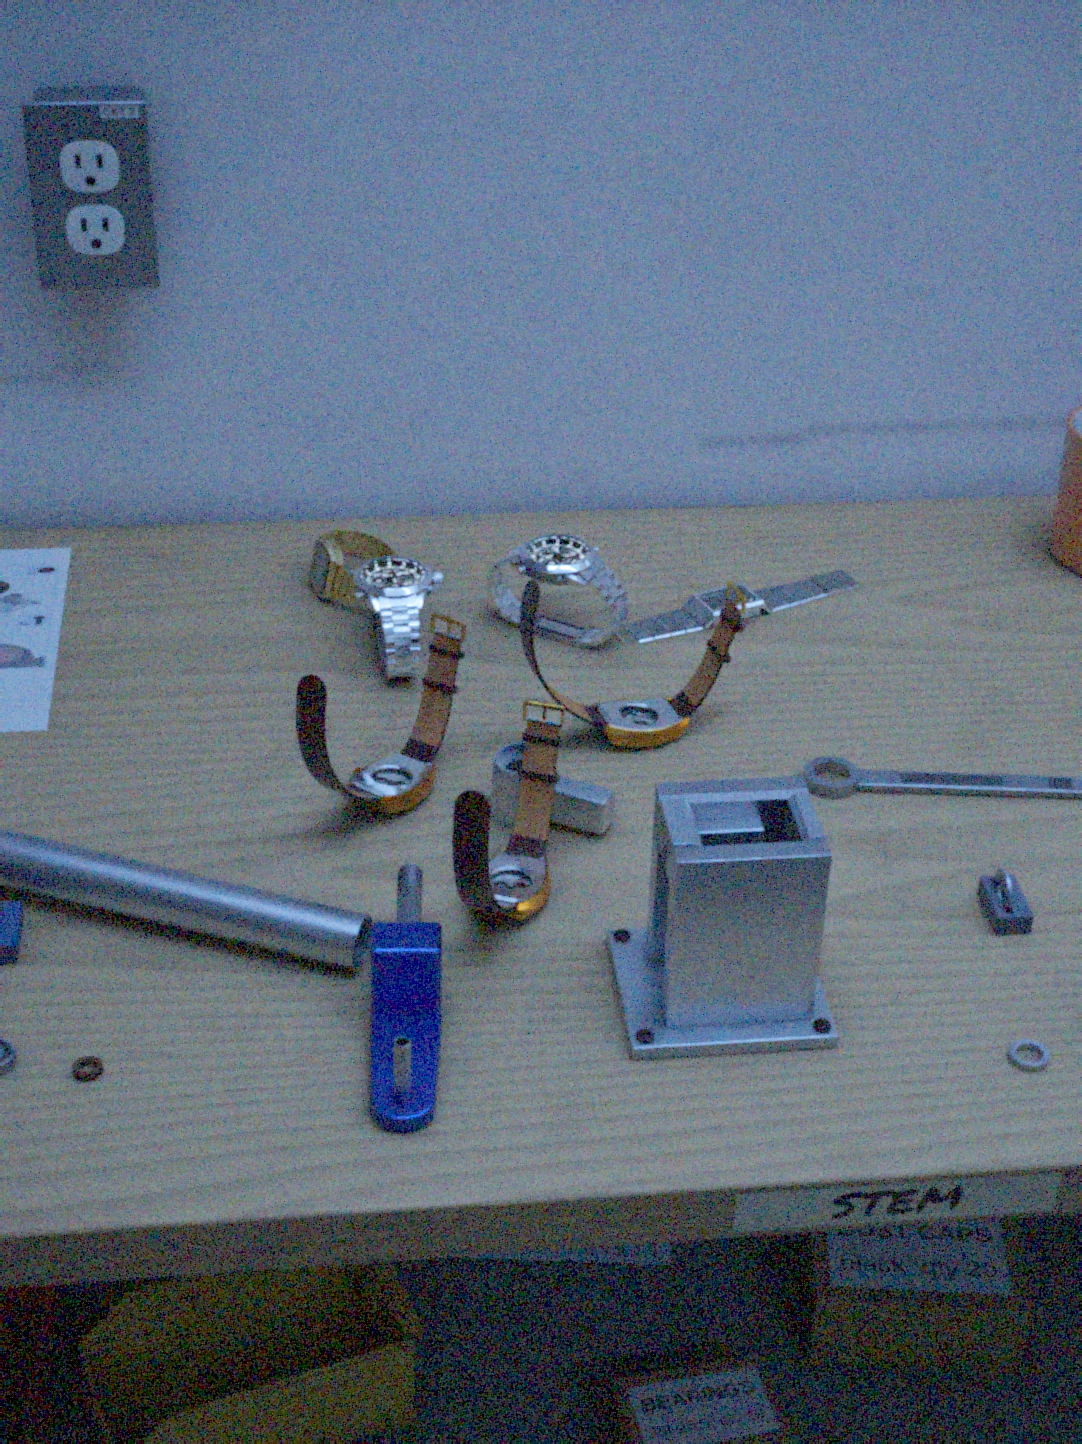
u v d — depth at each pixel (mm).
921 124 1396
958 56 1374
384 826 1197
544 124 1368
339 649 1349
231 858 1170
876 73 1374
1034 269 1460
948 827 1210
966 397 1507
